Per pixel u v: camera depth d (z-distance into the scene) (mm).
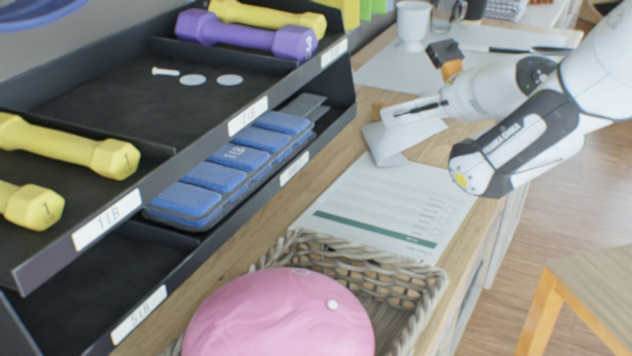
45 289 685
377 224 979
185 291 852
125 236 765
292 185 1075
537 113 679
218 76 831
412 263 783
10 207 533
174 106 755
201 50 859
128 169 617
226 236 771
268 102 763
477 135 839
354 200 1033
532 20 1993
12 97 711
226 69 851
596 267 1024
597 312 941
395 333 787
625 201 2454
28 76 722
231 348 567
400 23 1560
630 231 2292
